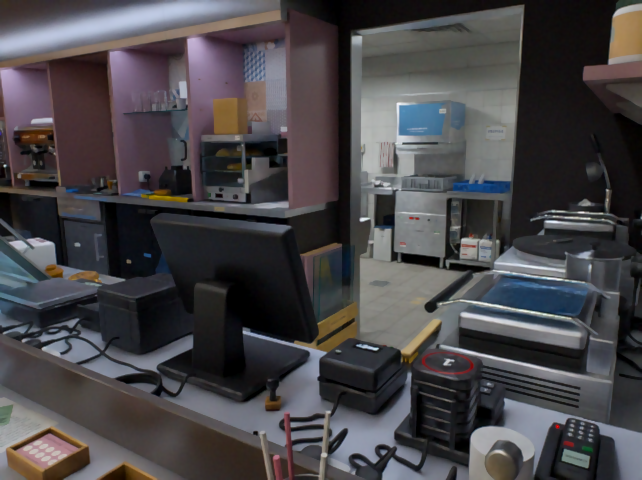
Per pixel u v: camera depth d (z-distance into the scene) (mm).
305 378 998
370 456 748
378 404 859
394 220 6045
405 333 3700
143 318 1103
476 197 5171
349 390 874
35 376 894
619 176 2364
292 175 2764
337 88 3086
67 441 755
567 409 918
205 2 2806
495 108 5597
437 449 740
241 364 1000
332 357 897
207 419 672
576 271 1309
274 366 1003
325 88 2970
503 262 1719
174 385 973
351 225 3205
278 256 886
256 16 2641
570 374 906
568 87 2420
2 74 4266
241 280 979
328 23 2933
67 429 825
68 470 708
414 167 6116
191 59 3068
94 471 719
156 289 1138
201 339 983
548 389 930
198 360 991
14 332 1060
